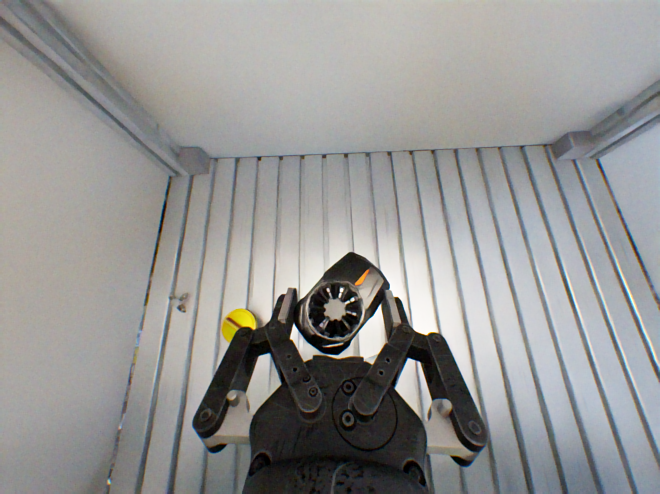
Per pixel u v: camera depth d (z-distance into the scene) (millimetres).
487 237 410
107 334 327
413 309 378
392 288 388
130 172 373
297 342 367
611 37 284
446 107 370
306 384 114
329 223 424
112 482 322
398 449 99
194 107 356
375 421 108
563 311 372
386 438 102
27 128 250
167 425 339
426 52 291
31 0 228
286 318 162
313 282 394
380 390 112
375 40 276
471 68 312
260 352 155
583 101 369
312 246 412
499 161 453
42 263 258
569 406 335
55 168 273
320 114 375
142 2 239
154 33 264
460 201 431
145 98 340
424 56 295
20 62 247
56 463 266
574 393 340
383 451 98
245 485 86
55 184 273
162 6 242
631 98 367
